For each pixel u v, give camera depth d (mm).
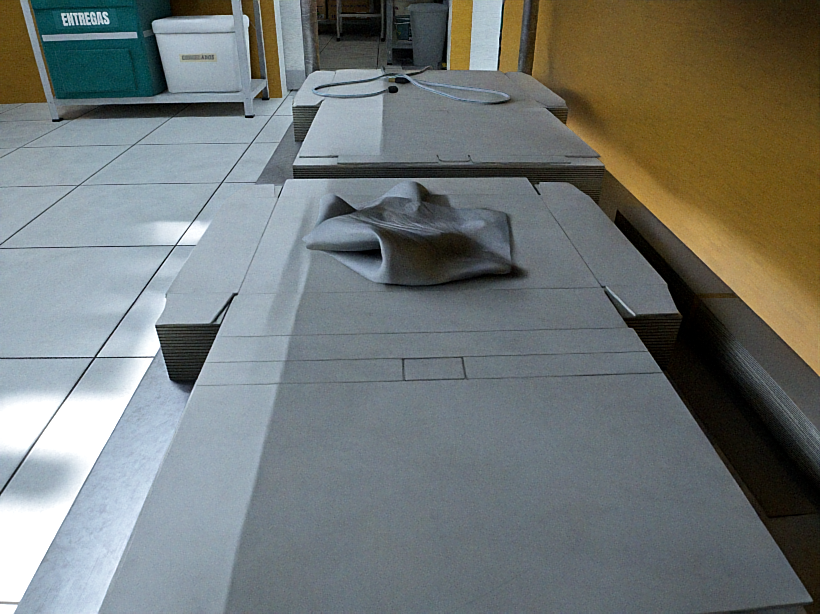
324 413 333
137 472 363
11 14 2554
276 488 284
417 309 434
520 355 385
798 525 332
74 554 309
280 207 610
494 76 1290
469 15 2674
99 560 307
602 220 590
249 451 306
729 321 464
